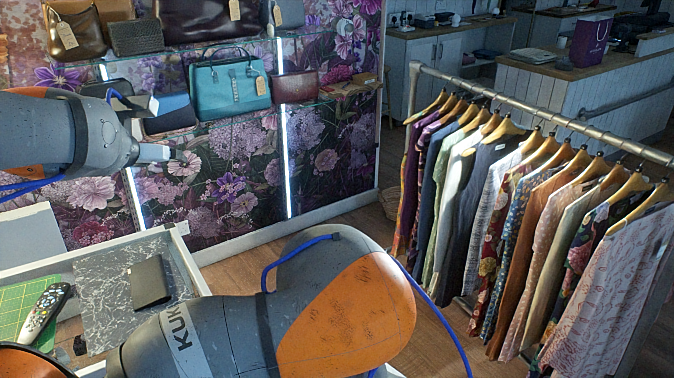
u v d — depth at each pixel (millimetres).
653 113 3941
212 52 2224
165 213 2434
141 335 550
